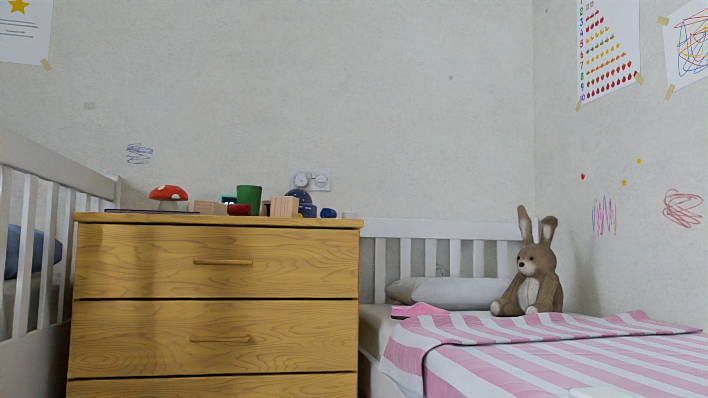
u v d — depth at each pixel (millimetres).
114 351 1237
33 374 1174
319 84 1976
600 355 926
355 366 1330
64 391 1368
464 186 2038
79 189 1422
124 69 1859
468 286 1643
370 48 2023
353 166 1969
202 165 1875
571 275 1827
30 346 1153
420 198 2003
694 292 1317
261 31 1956
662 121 1439
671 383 730
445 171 2030
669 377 767
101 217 1251
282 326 1308
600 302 1670
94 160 1814
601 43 1706
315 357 1315
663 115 1436
